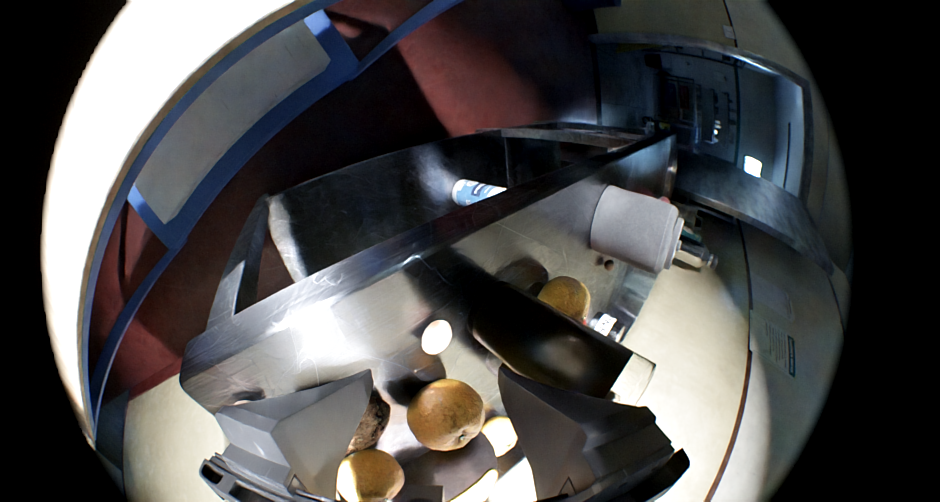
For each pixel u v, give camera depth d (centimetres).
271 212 61.3
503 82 112.8
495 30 96.8
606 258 39.3
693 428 25.9
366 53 72.3
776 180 153.5
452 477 23.2
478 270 18.9
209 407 8.9
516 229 20.0
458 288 18.3
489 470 23.4
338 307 13.1
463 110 106.5
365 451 17.7
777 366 18.9
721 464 14.1
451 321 19.2
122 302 36.3
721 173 88.3
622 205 26.5
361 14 63.0
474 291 19.5
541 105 135.1
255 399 11.1
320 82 57.5
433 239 16.6
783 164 116.6
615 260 44.4
